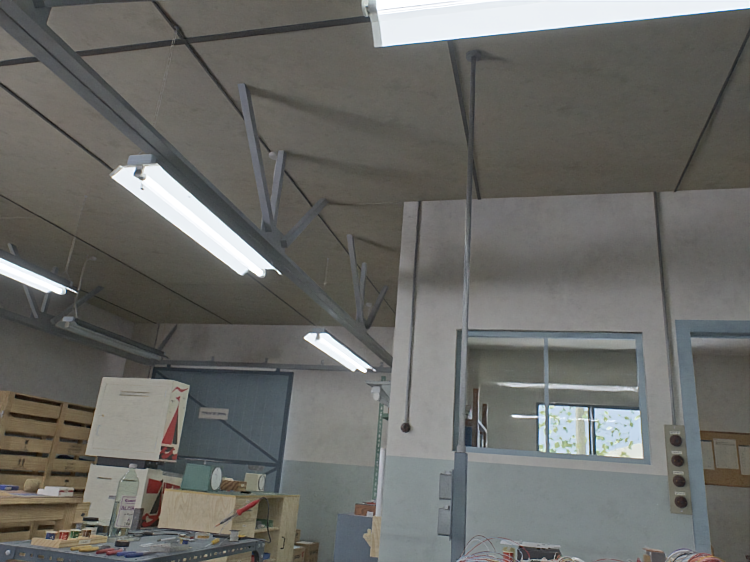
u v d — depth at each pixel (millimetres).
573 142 3296
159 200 2698
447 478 2065
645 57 2621
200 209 2777
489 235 3925
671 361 3394
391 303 6563
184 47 2801
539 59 2687
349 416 7315
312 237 4923
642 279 3589
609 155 3392
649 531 3139
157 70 2982
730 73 2667
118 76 3054
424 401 3659
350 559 3671
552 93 2908
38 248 5736
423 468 3526
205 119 3369
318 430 7351
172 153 2396
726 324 3379
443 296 3859
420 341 3795
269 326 8000
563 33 2524
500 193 3930
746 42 2483
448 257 3943
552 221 3852
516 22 1426
